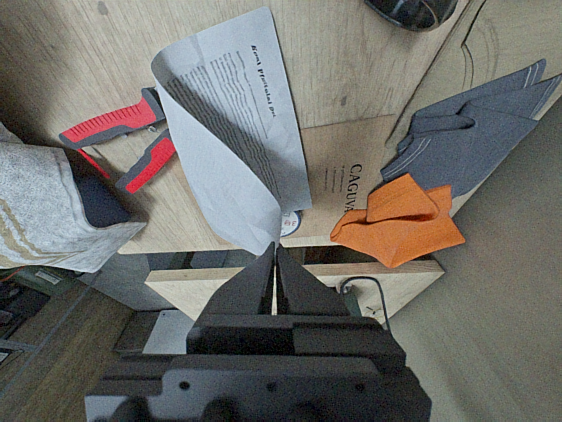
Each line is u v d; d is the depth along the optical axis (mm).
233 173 142
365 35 156
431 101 187
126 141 219
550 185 203
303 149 224
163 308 2748
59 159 204
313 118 202
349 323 52
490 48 156
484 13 141
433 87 178
